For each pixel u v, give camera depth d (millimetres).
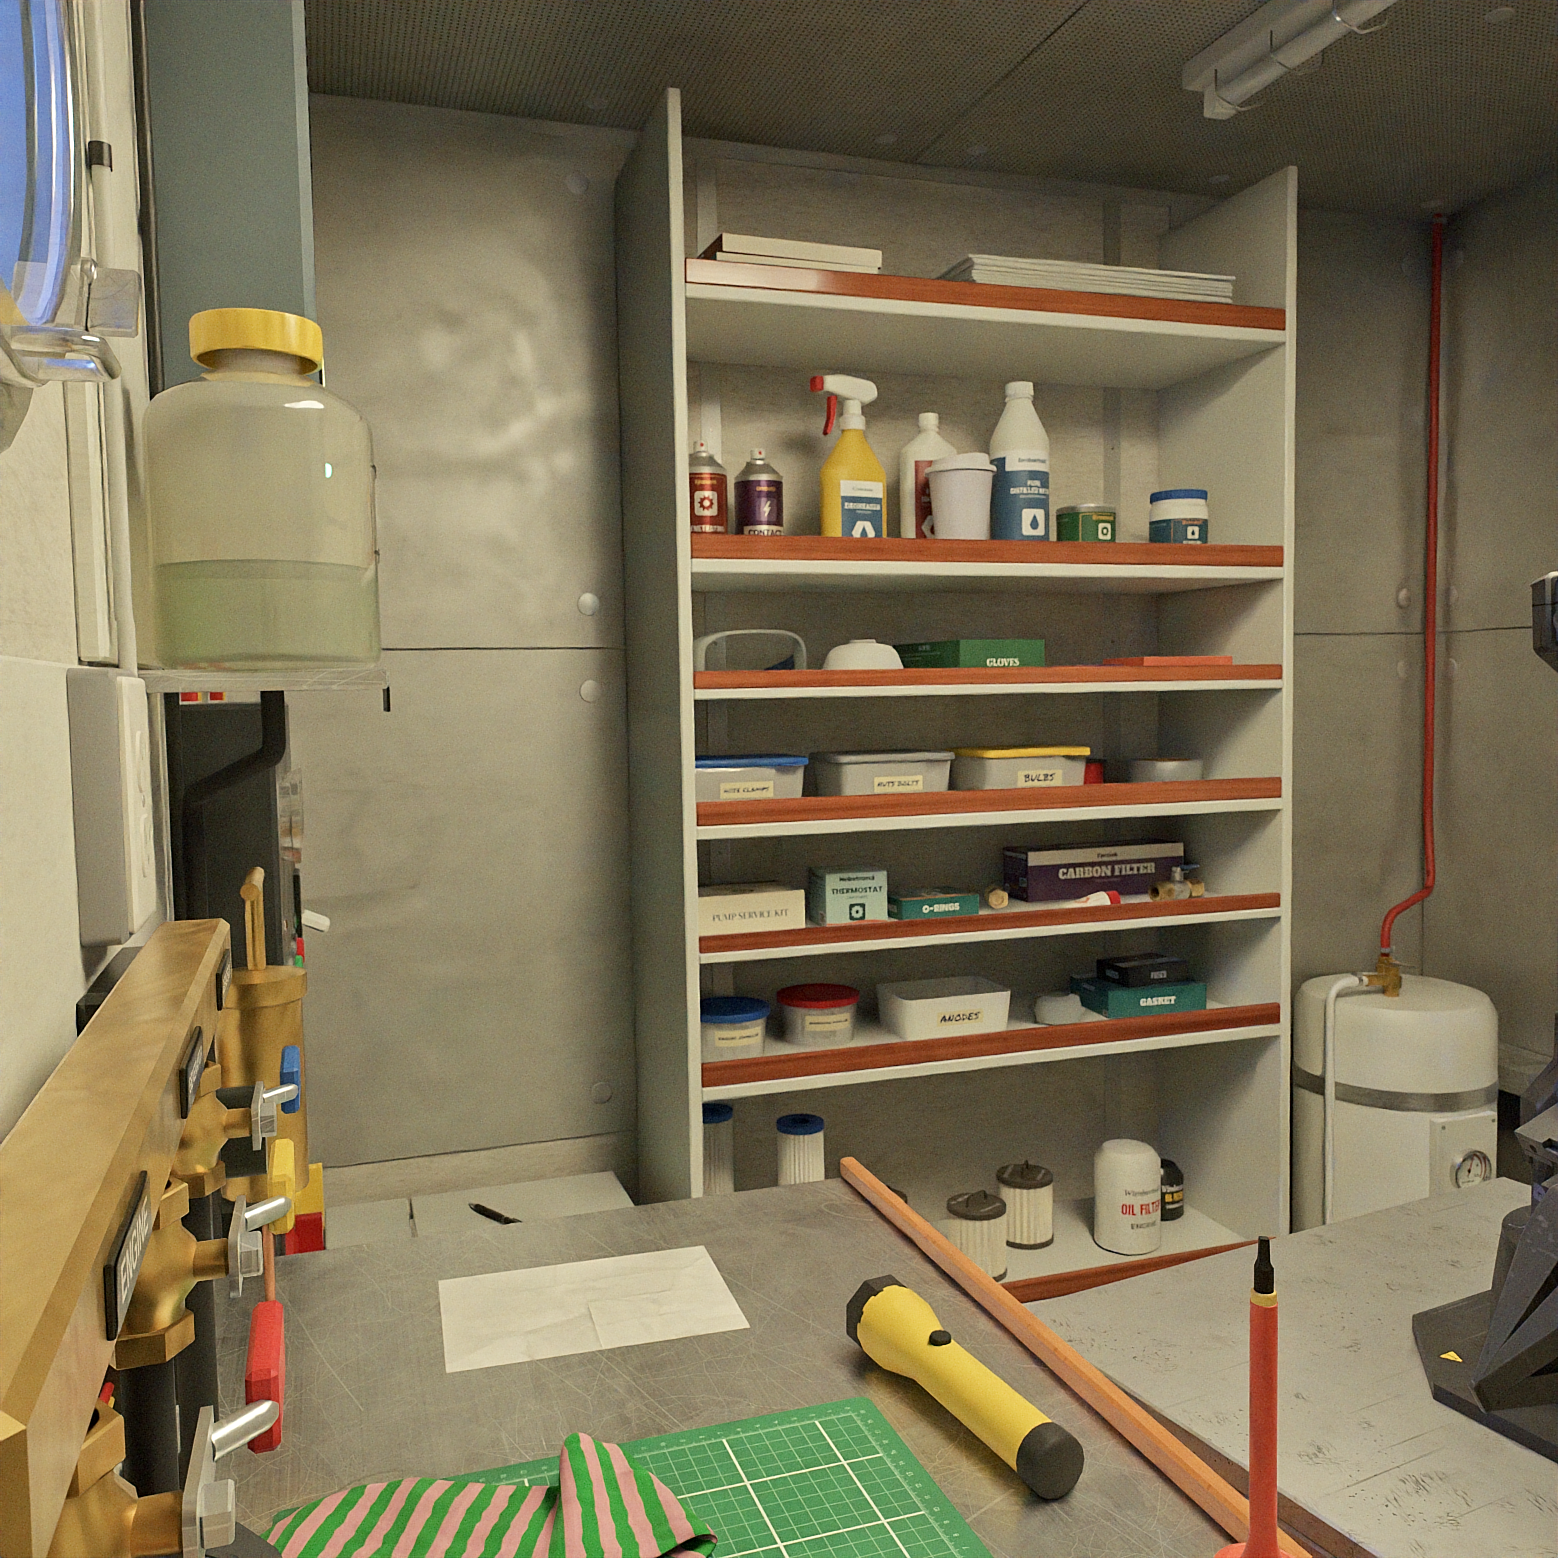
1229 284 1862
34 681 516
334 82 1692
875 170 1966
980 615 2062
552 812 1867
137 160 912
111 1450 255
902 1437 695
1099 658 2132
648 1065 1853
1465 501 2237
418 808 1810
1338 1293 874
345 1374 770
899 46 1622
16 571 550
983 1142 2115
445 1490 643
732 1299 855
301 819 1135
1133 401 2125
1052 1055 1801
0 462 530
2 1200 245
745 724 1953
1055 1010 1914
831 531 1786
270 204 944
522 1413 725
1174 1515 627
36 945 502
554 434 1839
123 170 837
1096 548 1779
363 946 1798
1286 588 1876
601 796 1888
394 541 1781
